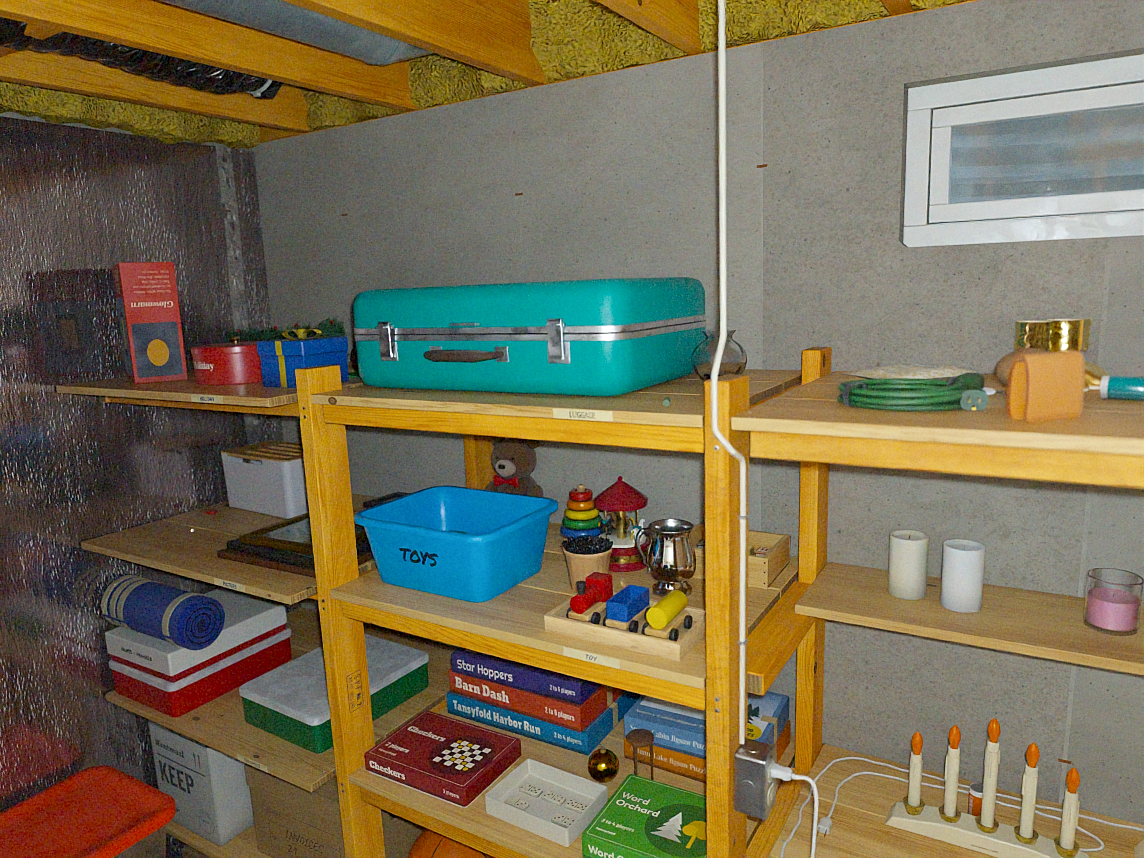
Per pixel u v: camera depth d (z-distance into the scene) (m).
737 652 1.209
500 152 1.945
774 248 1.635
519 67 1.784
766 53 1.575
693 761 1.643
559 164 1.865
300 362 1.663
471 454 2.040
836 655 1.717
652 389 1.433
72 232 1.977
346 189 2.235
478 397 1.417
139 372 1.905
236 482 2.273
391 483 2.345
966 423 0.992
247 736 1.882
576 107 1.815
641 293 1.325
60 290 1.962
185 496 2.289
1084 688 1.473
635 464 1.898
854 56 1.492
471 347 1.425
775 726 1.661
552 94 1.842
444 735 1.769
